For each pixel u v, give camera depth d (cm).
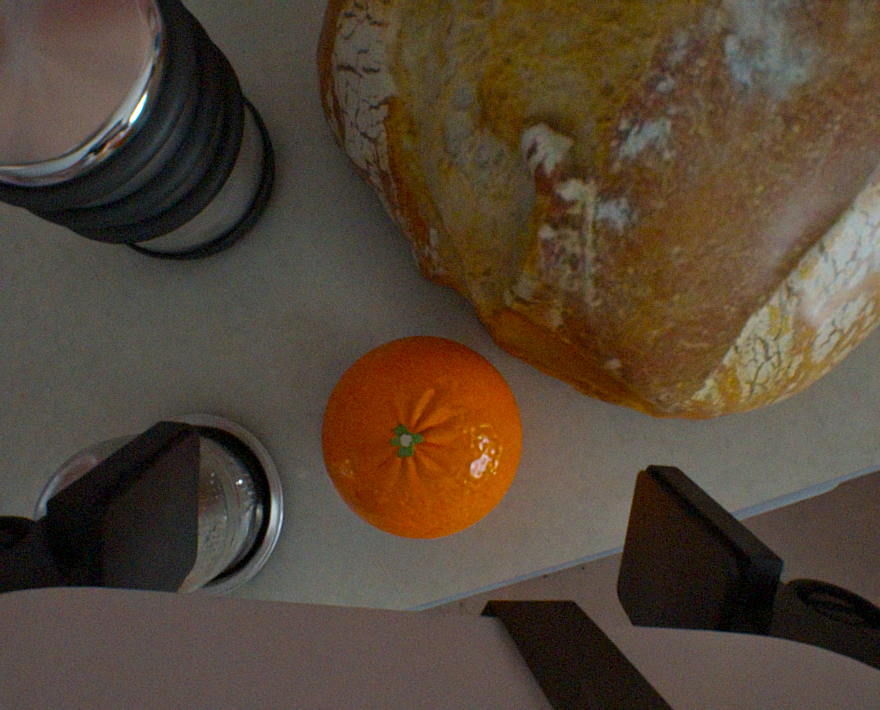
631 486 19.6
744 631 8.1
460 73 13.1
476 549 19.9
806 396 19.3
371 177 17.6
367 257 21.3
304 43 22.5
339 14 15.8
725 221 11.8
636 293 12.7
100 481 8.3
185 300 21.9
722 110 11.1
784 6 10.8
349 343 21.1
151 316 22.0
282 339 21.3
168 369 21.7
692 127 11.2
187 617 5.0
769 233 12.0
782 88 11.0
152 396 21.6
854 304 13.4
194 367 21.6
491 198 13.6
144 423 21.5
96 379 21.9
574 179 12.0
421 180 15.8
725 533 8.9
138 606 5.1
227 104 17.8
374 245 21.4
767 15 10.8
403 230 17.1
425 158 14.8
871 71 11.1
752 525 99.1
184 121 15.8
